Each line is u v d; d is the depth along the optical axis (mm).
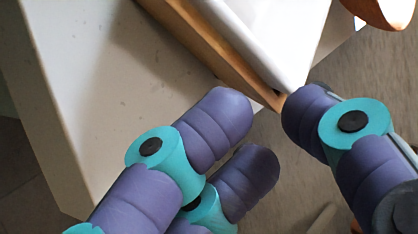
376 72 751
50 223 1175
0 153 1051
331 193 936
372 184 77
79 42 174
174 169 95
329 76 814
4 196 1066
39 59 162
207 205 106
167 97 214
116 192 90
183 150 97
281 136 950
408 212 68
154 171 93
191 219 104
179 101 220
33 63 165
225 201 108
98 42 181
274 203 1056
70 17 170
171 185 93
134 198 88
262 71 197
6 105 301
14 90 186
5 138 1060
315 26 221
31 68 167
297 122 103
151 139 99
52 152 189
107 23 184
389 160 78
